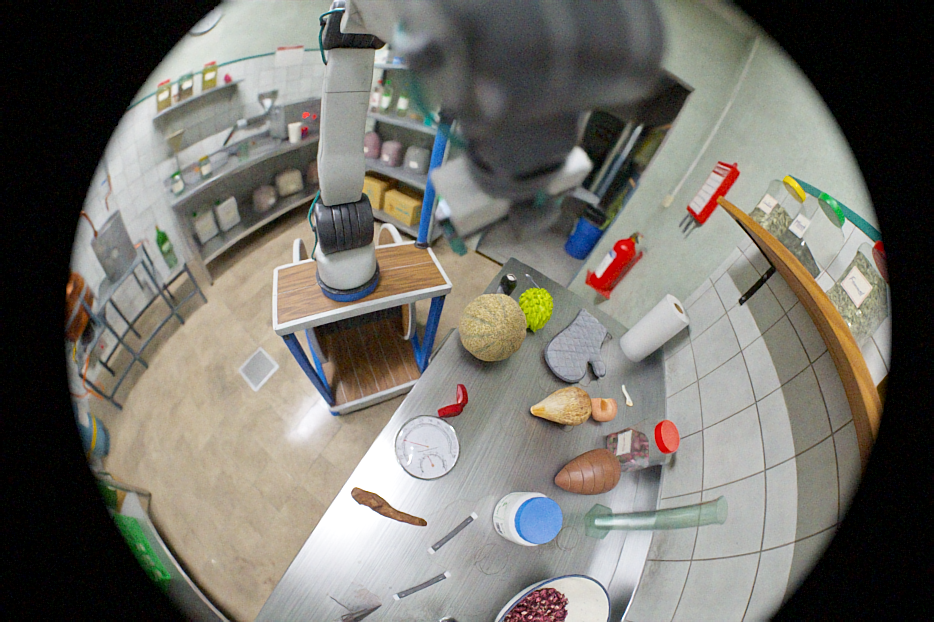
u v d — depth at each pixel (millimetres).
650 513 376
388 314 1066
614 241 1640
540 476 450
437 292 719
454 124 1211
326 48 170
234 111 861
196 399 825
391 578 266
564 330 694
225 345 1084
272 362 1159
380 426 1181
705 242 674
